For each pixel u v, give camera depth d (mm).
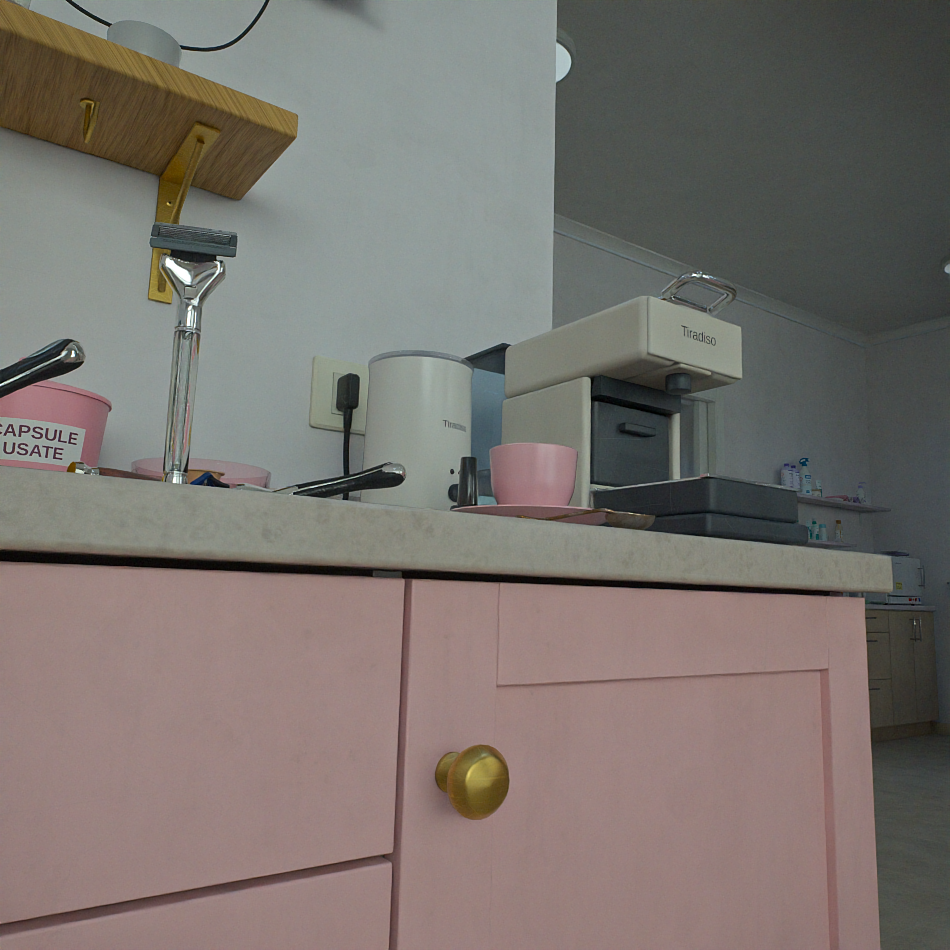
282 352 847
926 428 5799
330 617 377
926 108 3356
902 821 3212
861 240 4580
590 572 450
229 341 815
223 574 350
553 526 438
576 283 4495
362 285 913
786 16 2855
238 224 834
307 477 849
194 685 338
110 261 756
